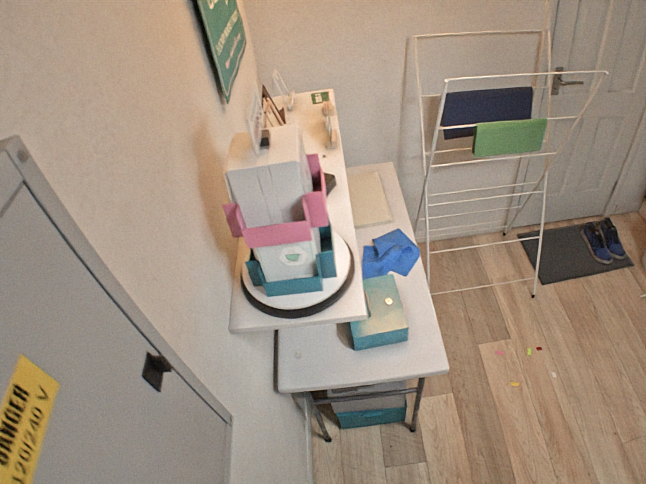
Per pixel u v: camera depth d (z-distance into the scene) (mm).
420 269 1388
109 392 349
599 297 1984
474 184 2158
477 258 2306
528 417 1618
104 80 462
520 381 1747
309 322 846
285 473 1140
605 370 1693
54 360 282
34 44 327
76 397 299
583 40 1577
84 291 340
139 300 501
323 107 1434
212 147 910
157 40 635
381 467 1572
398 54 1627
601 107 1826
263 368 1105
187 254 691
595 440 1476
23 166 273
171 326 584
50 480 242
